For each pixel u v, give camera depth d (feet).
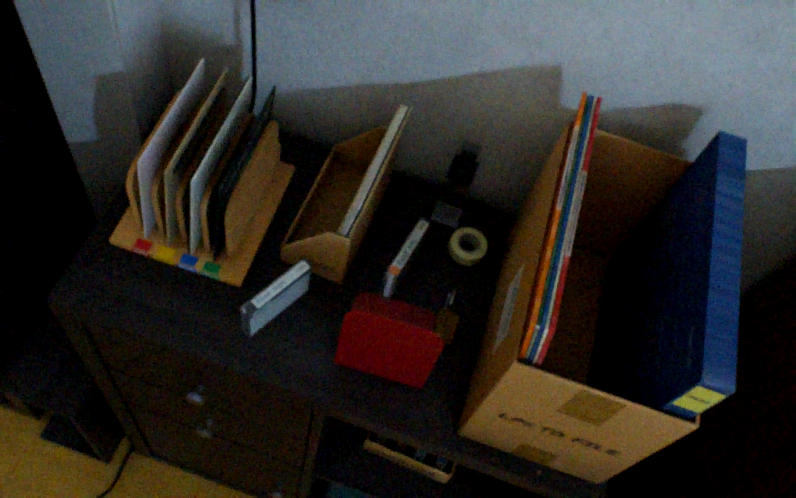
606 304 3.335
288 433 3.569
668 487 3.688
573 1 2.643
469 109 3.253
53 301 3.044
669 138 3.026
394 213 3.548
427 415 3.048
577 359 3.277
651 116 2.961
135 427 4.518
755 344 3.340
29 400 4.205
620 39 2.711
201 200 2.951
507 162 3.460
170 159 2.997
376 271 3.365
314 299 3.241
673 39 2.641
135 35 3.204
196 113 3.139
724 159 2.600
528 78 3.001
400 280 3.313
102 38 3.092
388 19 2.980
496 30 2.855
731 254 2.382
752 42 2.553
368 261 3.386
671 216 2.869
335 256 3.110
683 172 2.958
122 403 4.113
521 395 2.509
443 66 3.094
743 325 3.521
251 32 3.016
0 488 4.920
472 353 3.228
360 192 2.846
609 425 2.496
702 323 2.251
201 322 3.101
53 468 5.038
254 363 3.045
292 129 3.773
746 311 3.543
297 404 3.153
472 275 3.436
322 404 3.016
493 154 3.445
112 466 5.106
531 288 2.485
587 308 3.424
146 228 3.141
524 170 3.468
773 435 2.933
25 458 5.042
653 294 2.766
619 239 3.433
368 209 3.160
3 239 3.936
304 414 3.237
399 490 4.077
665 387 2.356
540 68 2.940
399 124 3.056
